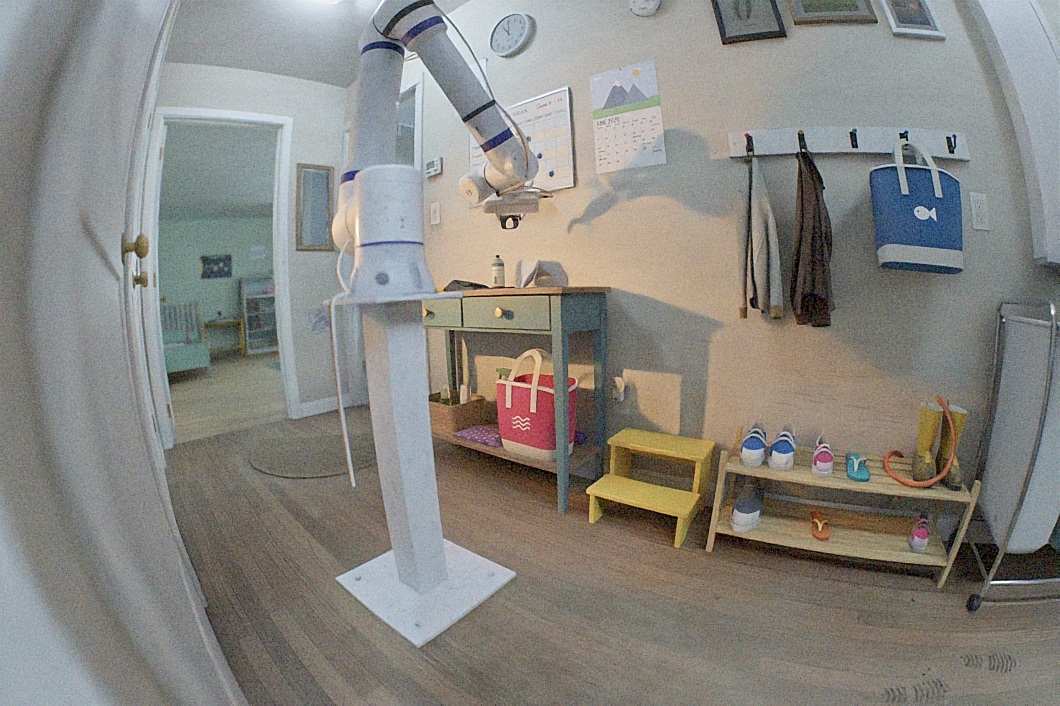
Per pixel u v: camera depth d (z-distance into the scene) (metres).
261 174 4.091
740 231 1.070
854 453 0.945
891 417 0.906
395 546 0.973
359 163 0.920
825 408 1.053
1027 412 0.429
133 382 0.658
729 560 1.009
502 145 1.018
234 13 1.311
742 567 0.965
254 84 1.987
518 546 1.196
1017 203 0.497
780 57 0.927
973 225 0.637
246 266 6.212
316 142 2.449
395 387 0.865
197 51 1.499
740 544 1.076
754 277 1.067
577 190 1.515
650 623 0.817
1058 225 0.351
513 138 1.029
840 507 1.021
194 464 1.677
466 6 1.710
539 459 1.459
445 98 1.895
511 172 1.048
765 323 1.155
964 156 0.596
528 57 1.540
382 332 0.851
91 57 0.076
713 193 1.193
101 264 0.321
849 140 0.852
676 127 1.223
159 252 4.901
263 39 1.647
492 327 1.443
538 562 1.109
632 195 1.378
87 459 0.113
